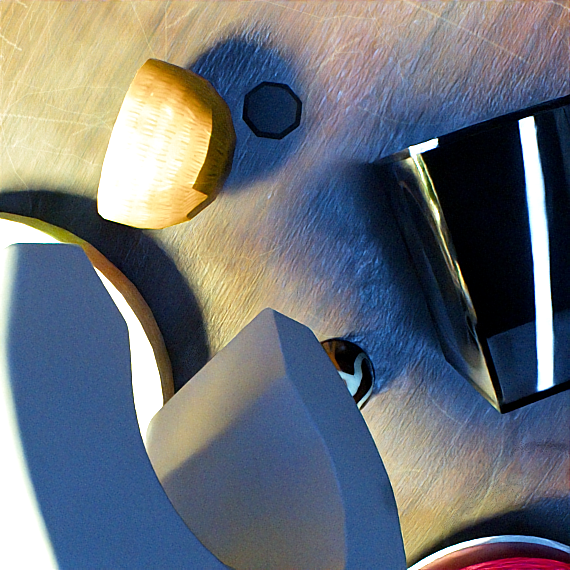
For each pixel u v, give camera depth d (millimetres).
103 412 129
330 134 252
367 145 251
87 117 262
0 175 274
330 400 165
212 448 185
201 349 286
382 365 277
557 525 286
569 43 223
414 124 246
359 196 258
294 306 275
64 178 271
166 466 203
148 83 210
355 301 271
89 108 261
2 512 120
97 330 141
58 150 268
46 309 139
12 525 117
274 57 245
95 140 265
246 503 175
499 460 281
